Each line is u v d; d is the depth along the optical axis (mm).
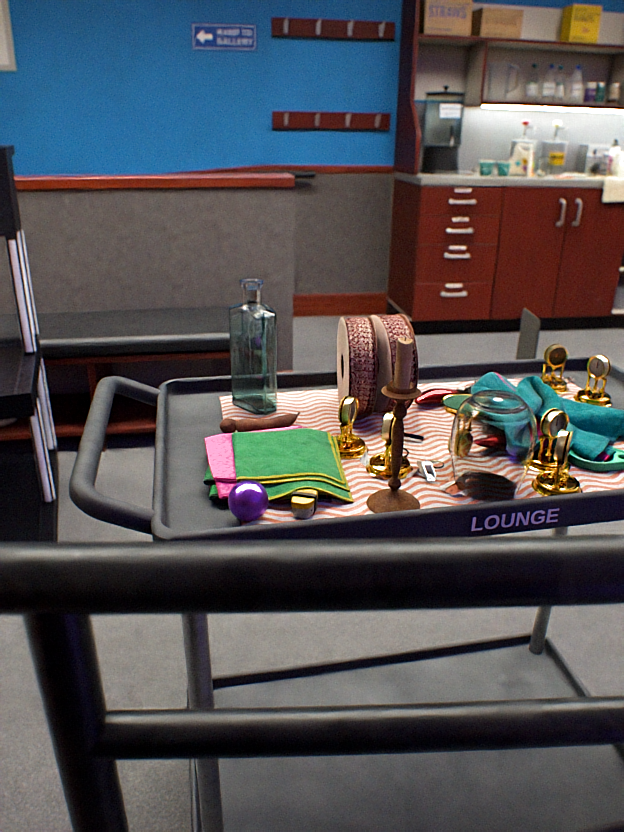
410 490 759
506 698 1261
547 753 1146
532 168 3876
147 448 2527
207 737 424
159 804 1195
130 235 2588
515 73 3865
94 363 2348
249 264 2709
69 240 2559
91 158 3709
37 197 2478
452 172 3718
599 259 3845
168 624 1639
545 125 4012
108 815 449
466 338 3888
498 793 1075
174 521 696
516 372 1125
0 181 1748
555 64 3878
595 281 3898
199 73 3622
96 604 366
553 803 1058
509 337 3920
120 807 461
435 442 876
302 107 3777
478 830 1016
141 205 2550
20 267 1814
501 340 3862
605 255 3841
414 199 3635
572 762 1129
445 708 441
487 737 431
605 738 435
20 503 1956
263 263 2716
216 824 843
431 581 371
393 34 3676
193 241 2636
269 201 2620
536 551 380
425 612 1692
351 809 1049
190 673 736
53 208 2503
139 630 1617
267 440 811
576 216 3717
